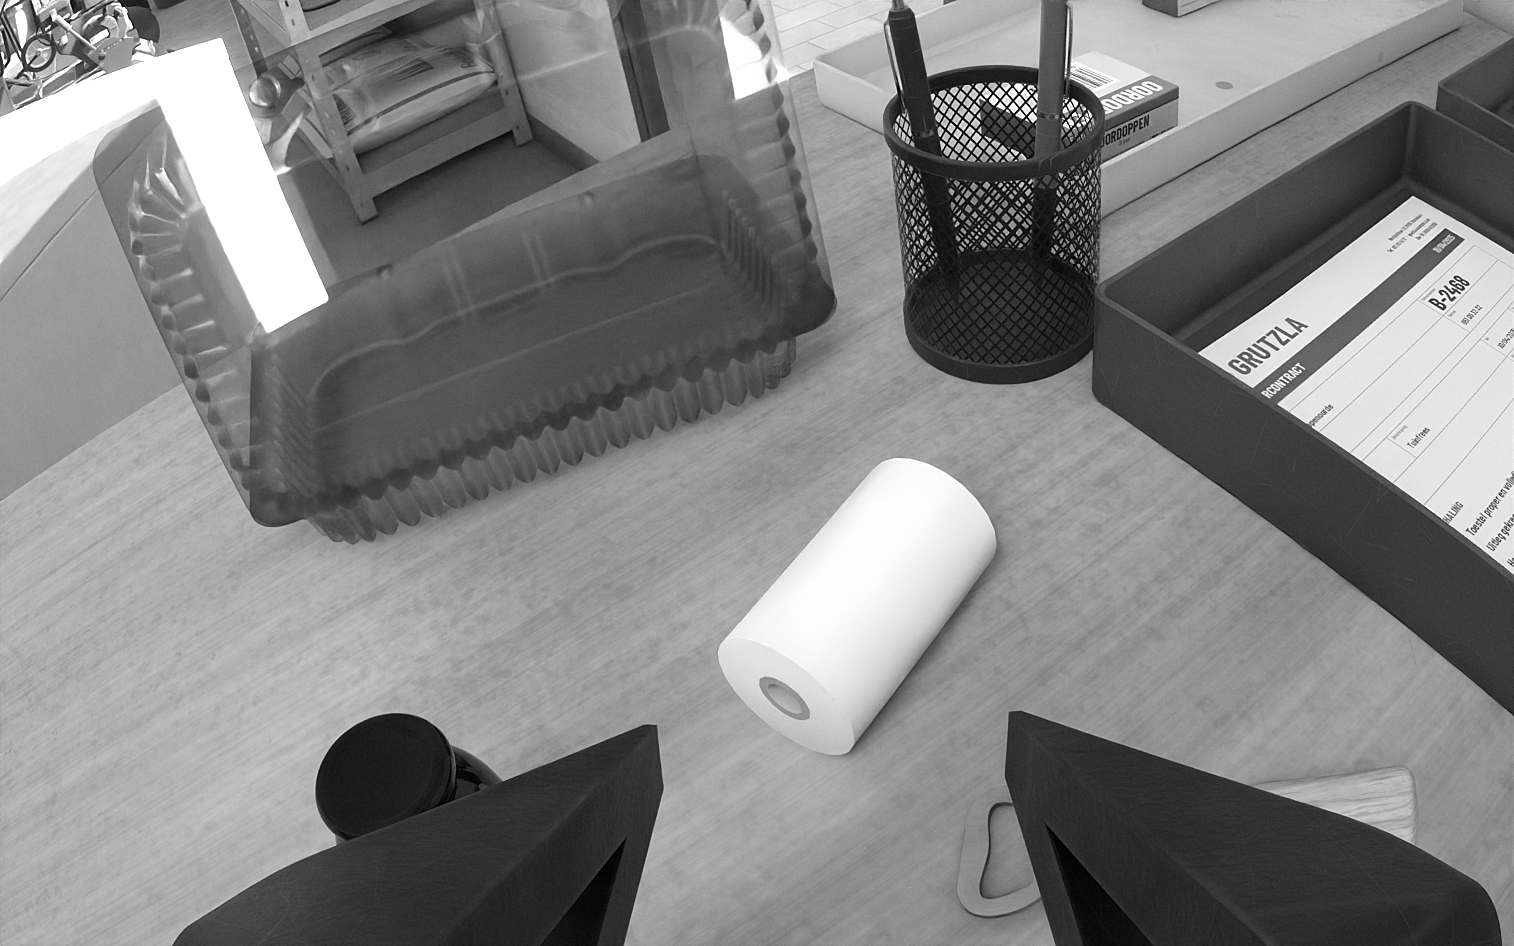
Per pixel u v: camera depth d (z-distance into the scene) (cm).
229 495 47.5
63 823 35.9
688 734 35.2
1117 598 36.0
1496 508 34.5
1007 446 41.6
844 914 30.2
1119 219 50.7
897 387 44.9
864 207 54.5
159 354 101.9
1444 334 41.0
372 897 8.3
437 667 38.7
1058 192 49.2
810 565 33.1
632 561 40.8
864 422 43.8
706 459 43.8
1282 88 53.4
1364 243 45.9
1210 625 34.6
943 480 34.5
